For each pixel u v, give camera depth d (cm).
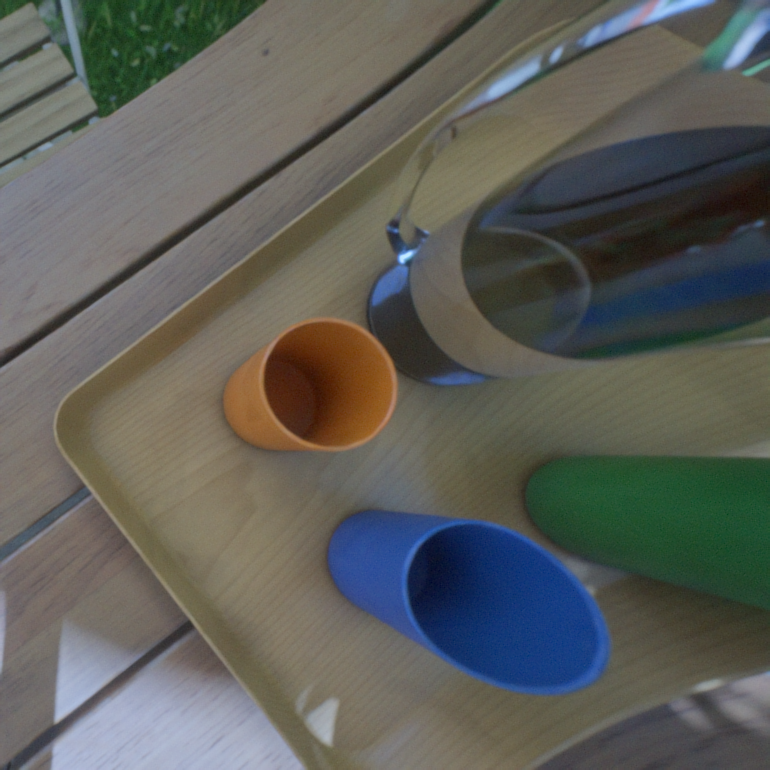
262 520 33.2
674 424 34.1
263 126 37.4
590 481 30.4
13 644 32.6
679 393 34.4
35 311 35.5
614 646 31.3
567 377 34.5
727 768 32.5
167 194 36.6
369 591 27.6
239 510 33.3
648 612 32.0
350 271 35.4
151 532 32.8
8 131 63.6
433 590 31.5
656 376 34.5
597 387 34.4
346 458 33.7
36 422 34.5
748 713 32.8
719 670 30.3
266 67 37.9
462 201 36.1
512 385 34.4
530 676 24.7
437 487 33.5
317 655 32.1
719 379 34.5
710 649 30.8
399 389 34.4
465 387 34.4
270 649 32.2
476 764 29.8
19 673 32.4
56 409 34.6
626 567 30.9
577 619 25.0
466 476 33.6
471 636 27.6
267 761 31.9
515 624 26.8
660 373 34.5
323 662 32.1
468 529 27.3
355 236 35.8
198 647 32.7
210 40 116.0
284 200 36.7
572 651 24.9
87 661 32.5
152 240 36.2
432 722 31.4
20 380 34.9
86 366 35.0
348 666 32.1
